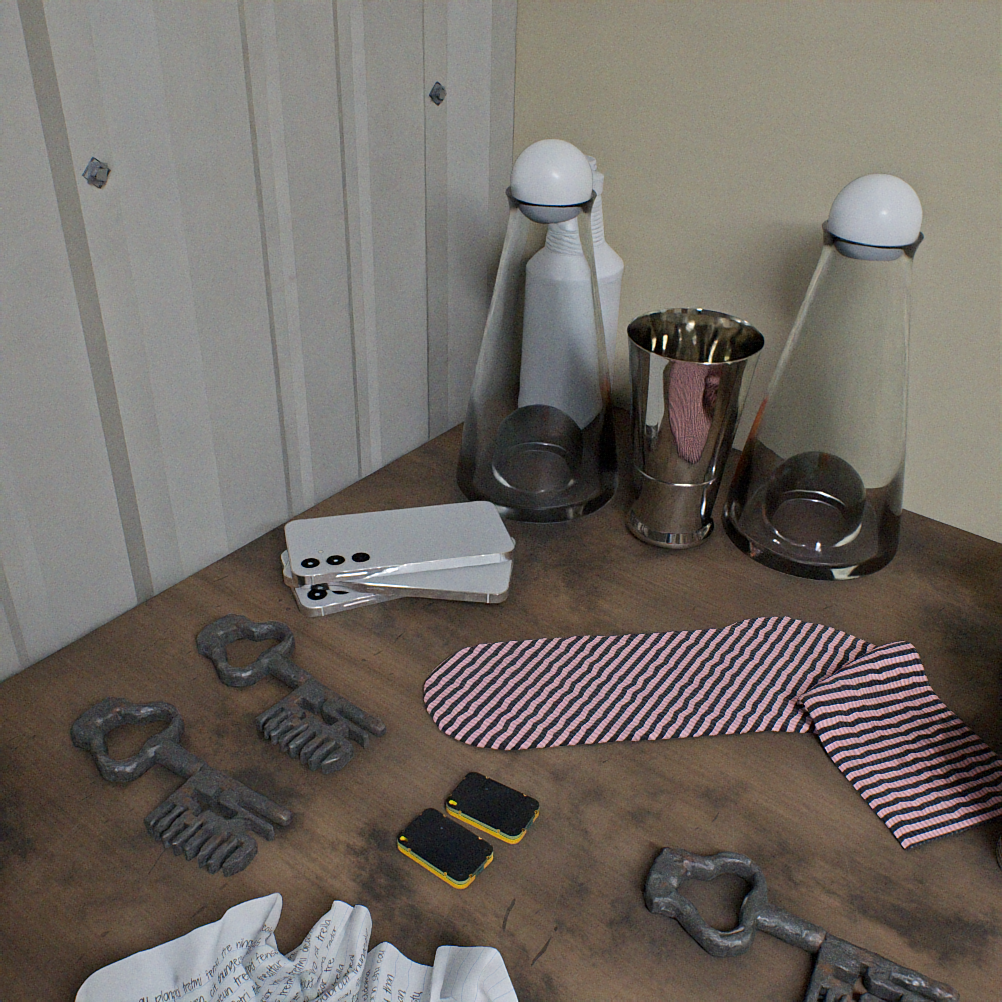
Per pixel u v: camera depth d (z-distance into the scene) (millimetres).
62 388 630
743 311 823
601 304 819
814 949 477
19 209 571
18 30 538
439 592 676
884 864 525
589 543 753
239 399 746
